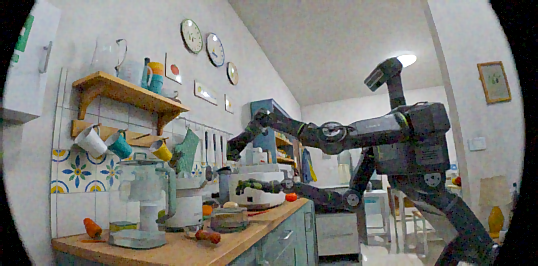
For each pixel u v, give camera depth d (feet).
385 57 11.914
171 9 4.600
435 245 8.544
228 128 6.501
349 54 11.508
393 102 2.942
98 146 2.533
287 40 10.032
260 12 8.147
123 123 3.249
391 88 2.977
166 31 4.403
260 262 2.540
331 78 14.425
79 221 2.454
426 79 15.119
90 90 2.569
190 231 2.293
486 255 2.212
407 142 2.449
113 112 3.103
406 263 7.331
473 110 4.424
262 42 10.074
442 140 2.422
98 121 2.867
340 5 7.926
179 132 4.439
